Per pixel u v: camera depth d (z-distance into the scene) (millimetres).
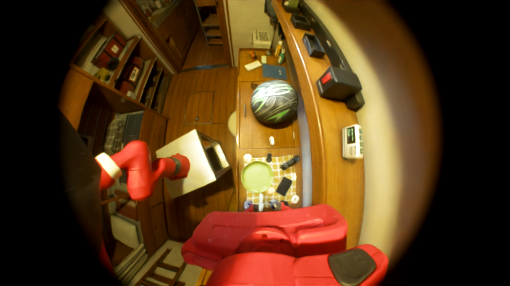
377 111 199
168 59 1283
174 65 1458
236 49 1320
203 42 1829
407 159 118
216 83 1607
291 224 100
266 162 656
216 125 1472
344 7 191
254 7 748
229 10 770
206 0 935
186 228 1164
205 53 1752
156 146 1178
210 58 1723
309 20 355
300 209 127
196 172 634
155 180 340
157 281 414
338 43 285
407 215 88
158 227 946
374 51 164
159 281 423
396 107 143
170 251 845
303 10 370
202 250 79
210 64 1691
